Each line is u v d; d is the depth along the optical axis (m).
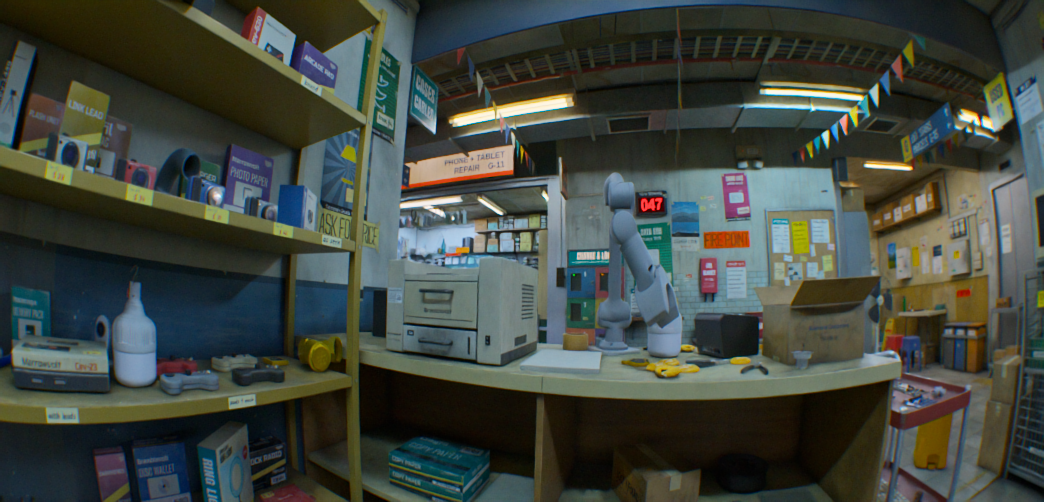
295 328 1.184
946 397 0.377
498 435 1.432
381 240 1.695
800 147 2.742
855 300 0.601
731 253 3.002
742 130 3.031
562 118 2.926
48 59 0.256
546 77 2.556
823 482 0.704
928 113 1.406
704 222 3.140
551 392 0.794
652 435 1.190
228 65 0.644
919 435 0.994
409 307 1.033
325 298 1.339
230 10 0.845
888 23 0.833
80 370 0.290
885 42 1.277
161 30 0.453
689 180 3.234
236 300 0.946
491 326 0.923
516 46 2.406
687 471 0.837
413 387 1.622
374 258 1.643
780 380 0.587
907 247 3.257
